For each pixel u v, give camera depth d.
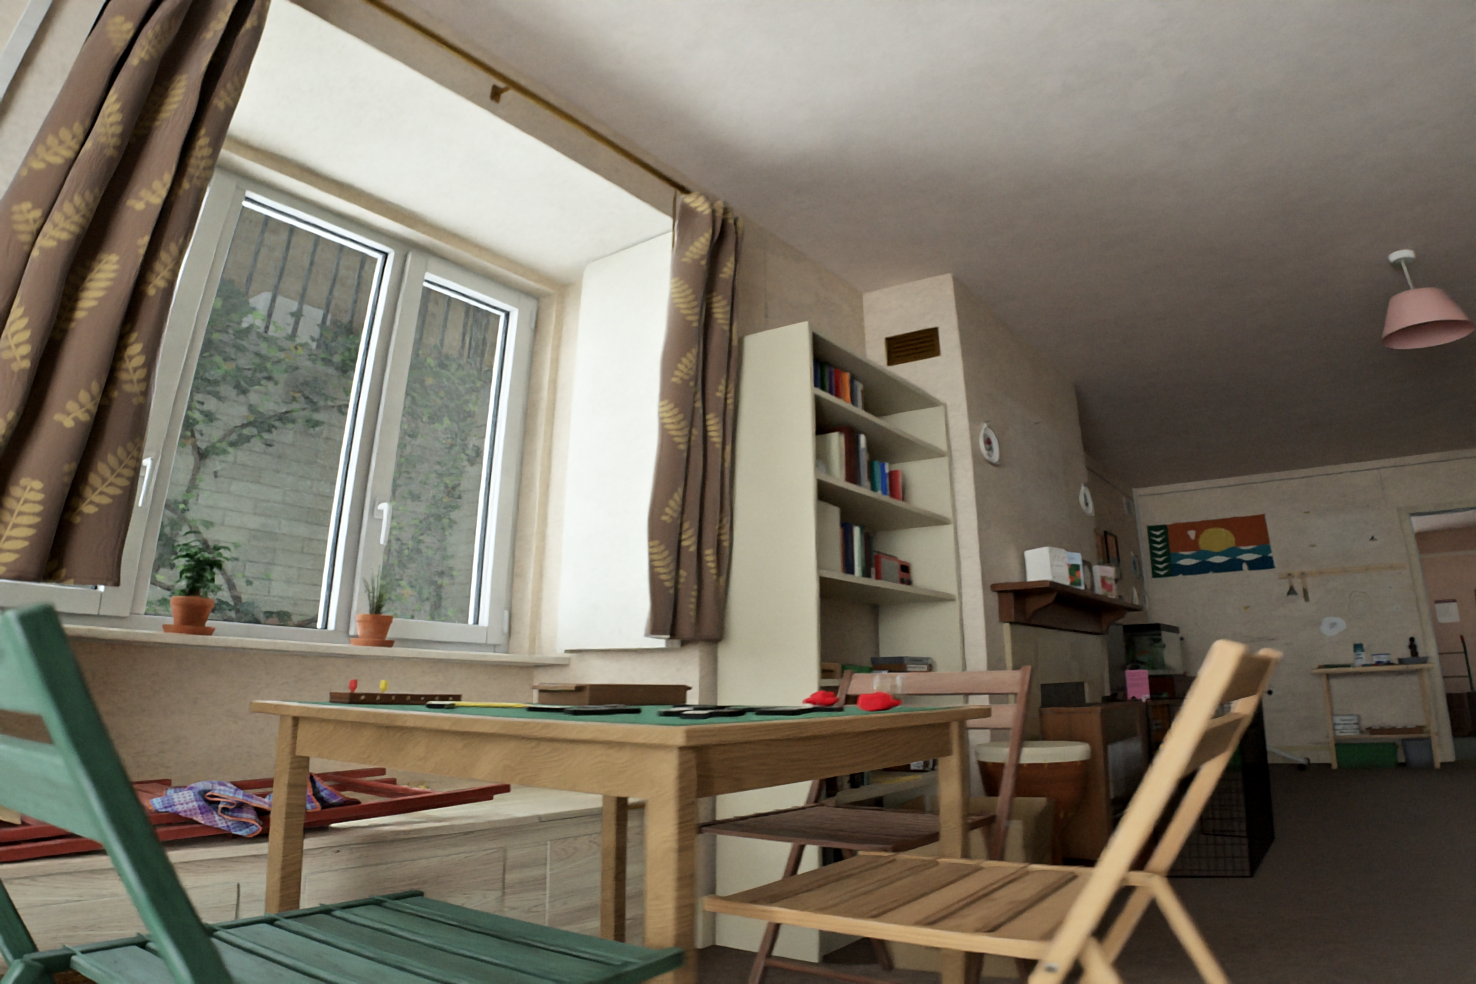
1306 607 5.883
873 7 1.877
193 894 1.161
